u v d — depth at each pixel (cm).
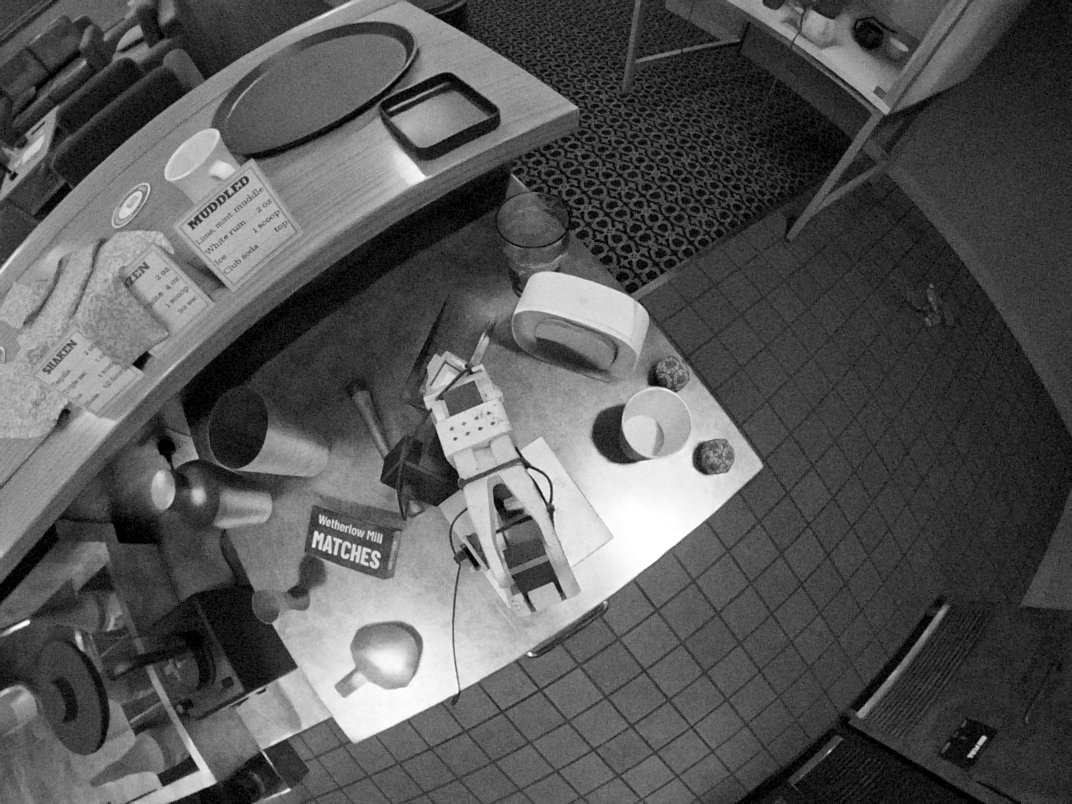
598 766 111.8
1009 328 156.2
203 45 194.9
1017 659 66.1
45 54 188.8
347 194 43.0
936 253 168.3
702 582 129.8
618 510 54.0
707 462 52.0
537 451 55.0
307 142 46.2
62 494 34.4
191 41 166.6
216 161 36.1
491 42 210.6
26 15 233.2
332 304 62.5
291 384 59.0
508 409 57.7
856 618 122.4
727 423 56.8
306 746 111.5
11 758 39.9
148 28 145.7
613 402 57.8
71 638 51.2
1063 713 43.5
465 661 48.7
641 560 52.2
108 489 56.6
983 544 125.6
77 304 40.1
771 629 123.8
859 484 136.7
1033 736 45.8
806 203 173.0
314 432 53.2
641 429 55.9
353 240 43.8
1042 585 110.4
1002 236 137.0
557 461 54.6
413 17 55.8
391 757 112.2
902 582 124.7
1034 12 68.0
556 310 45.0
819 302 157.7
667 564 131.9
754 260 162.7
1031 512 127.5
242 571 73.3
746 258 162.9
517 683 121.5
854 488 136.4
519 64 201.7
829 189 128.2
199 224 32.1
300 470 49.6
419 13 56.2
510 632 49.8
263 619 42.2
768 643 122.4
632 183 173.3
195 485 38.6
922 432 141.4
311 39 53.5
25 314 40.4
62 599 53.6
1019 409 142.8
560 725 116.9
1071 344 122.5
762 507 136.0
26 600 47.9
